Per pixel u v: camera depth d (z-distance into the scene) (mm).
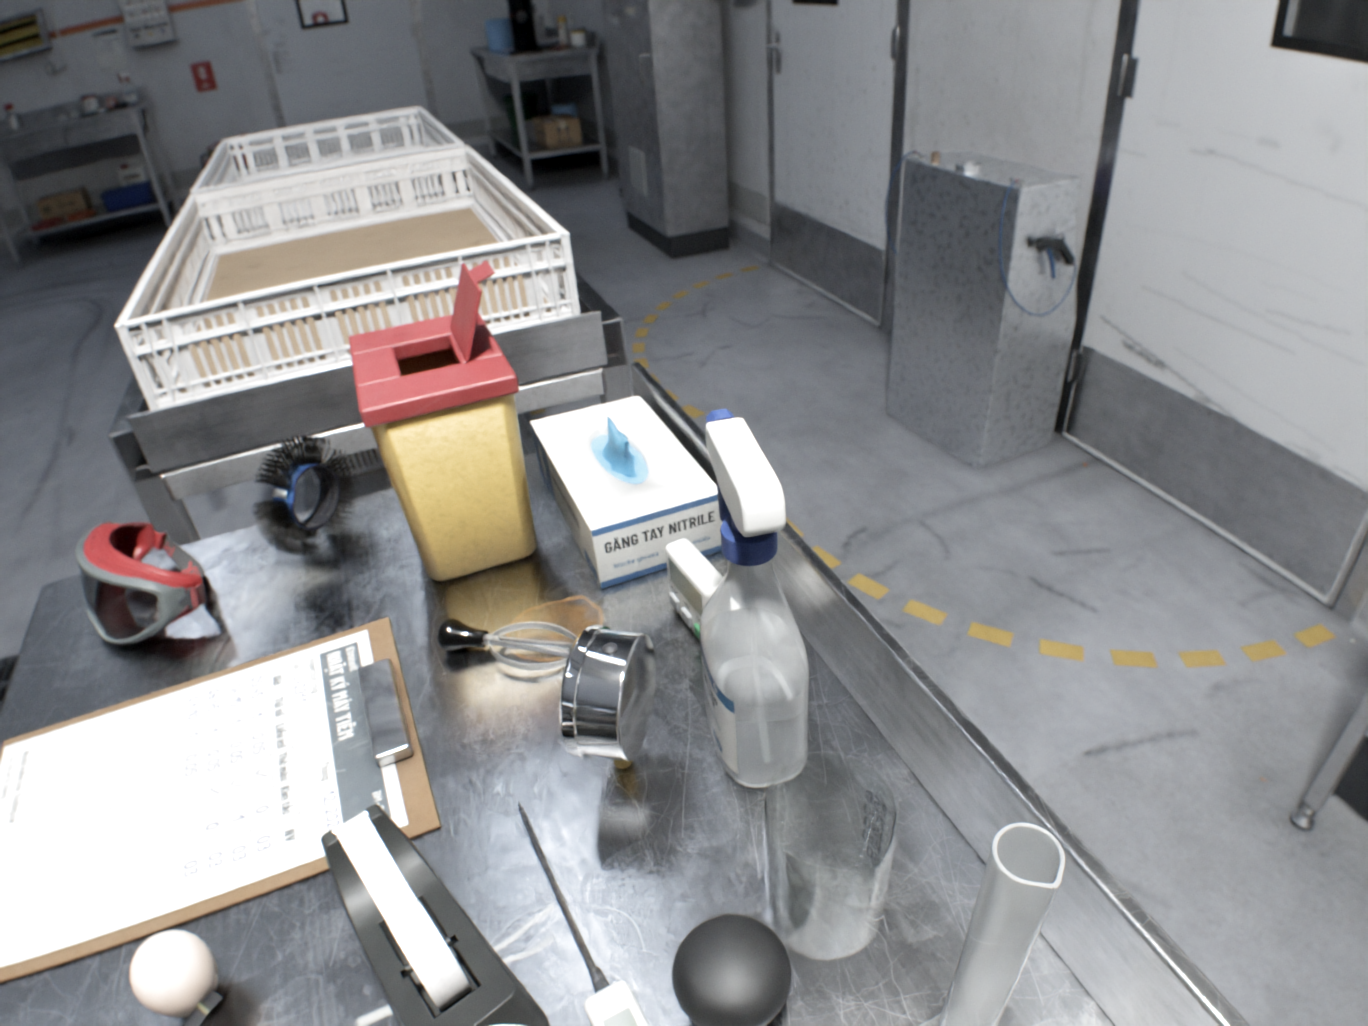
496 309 1190
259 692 614
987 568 2083
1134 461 2355
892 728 545
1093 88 2112
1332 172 1597
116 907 461
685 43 3761
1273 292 1812
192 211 1439
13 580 2203
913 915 456
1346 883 1310
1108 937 383
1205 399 2073
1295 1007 1149
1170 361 2143
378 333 729
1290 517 1928
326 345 1022
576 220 5033
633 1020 399
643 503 698
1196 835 1422
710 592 599
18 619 2055
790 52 3420
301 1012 416
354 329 1155
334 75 6094
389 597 710
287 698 608
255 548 779
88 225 5838
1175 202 1985
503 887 480
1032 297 2211
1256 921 1275
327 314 1003
